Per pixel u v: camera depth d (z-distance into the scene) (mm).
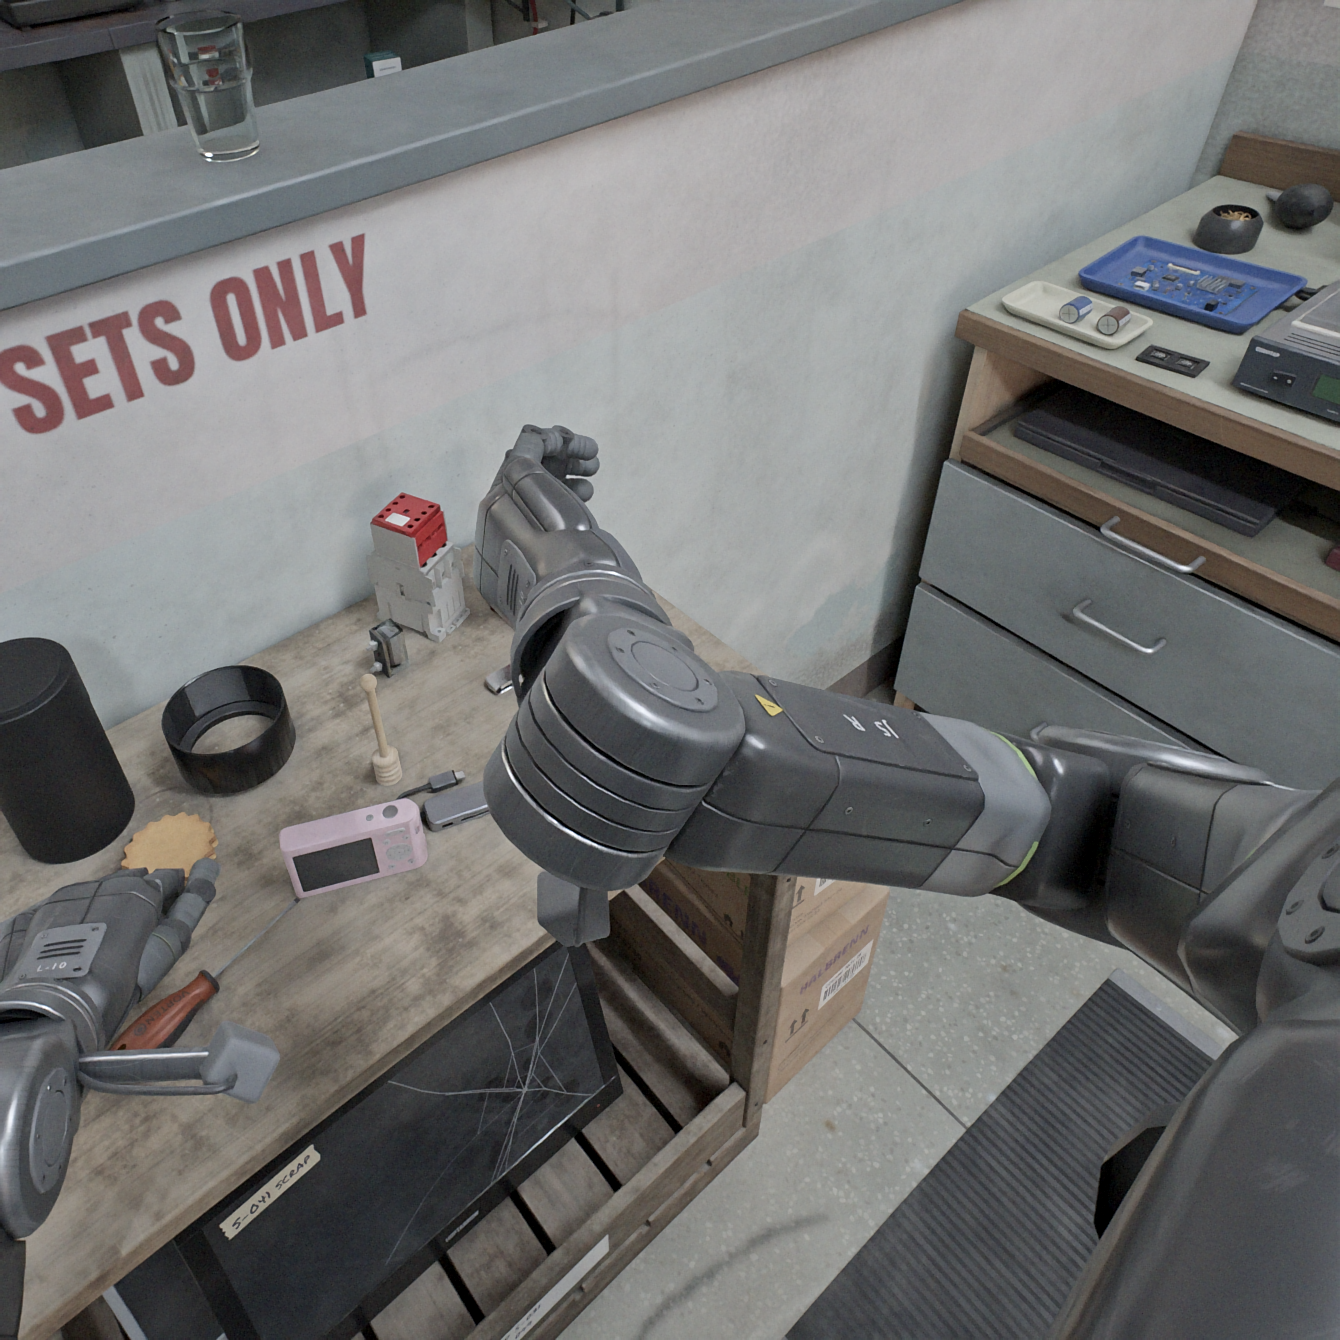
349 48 3179
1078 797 464
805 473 1410
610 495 1177
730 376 1209
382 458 951
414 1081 1116
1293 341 1148
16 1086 417
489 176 879
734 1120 1270
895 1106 1375
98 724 782
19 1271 420
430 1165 1165
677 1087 1342
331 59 3161
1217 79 1582
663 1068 1360
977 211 1361
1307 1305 114
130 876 633
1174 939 361
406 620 967
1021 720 1592
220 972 715
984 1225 1276
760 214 1109
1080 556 1390
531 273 956
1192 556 1272
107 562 832
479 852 792
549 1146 1274
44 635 829
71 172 778
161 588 873
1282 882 270
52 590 815
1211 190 1604
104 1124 661
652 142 971
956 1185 1306
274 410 858
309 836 741
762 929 1048
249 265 787
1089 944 1531
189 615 903
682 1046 1380
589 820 341
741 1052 1214
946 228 1337
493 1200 1239
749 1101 1259
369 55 2839
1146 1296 120
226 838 812
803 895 1184
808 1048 1384
